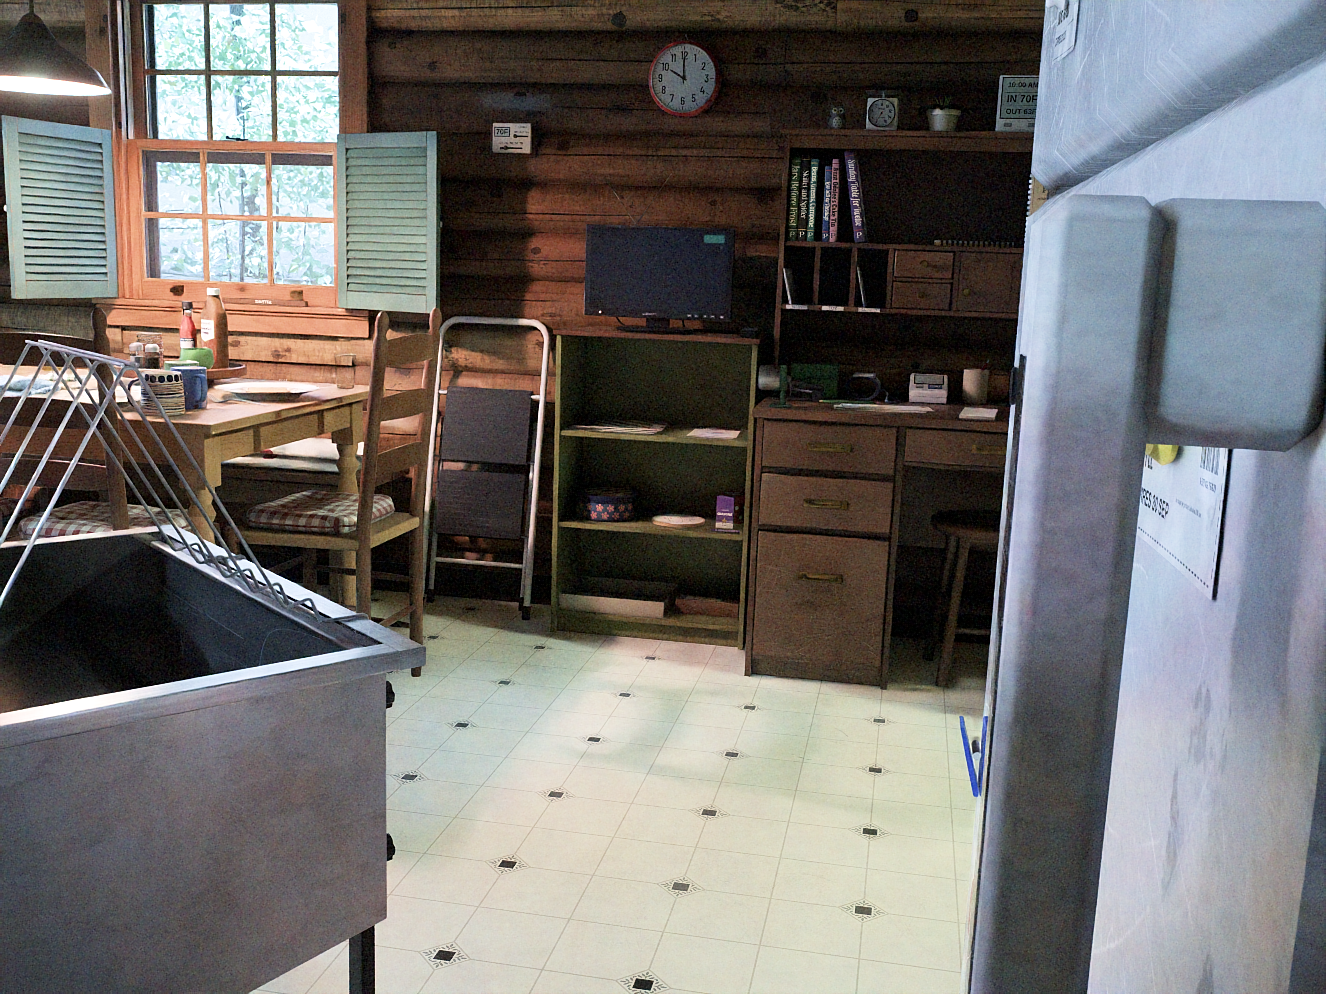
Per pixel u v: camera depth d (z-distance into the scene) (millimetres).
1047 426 235
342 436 3650
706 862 2459
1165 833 332
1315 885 221
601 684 3469
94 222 4185
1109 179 517
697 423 4025
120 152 4271
